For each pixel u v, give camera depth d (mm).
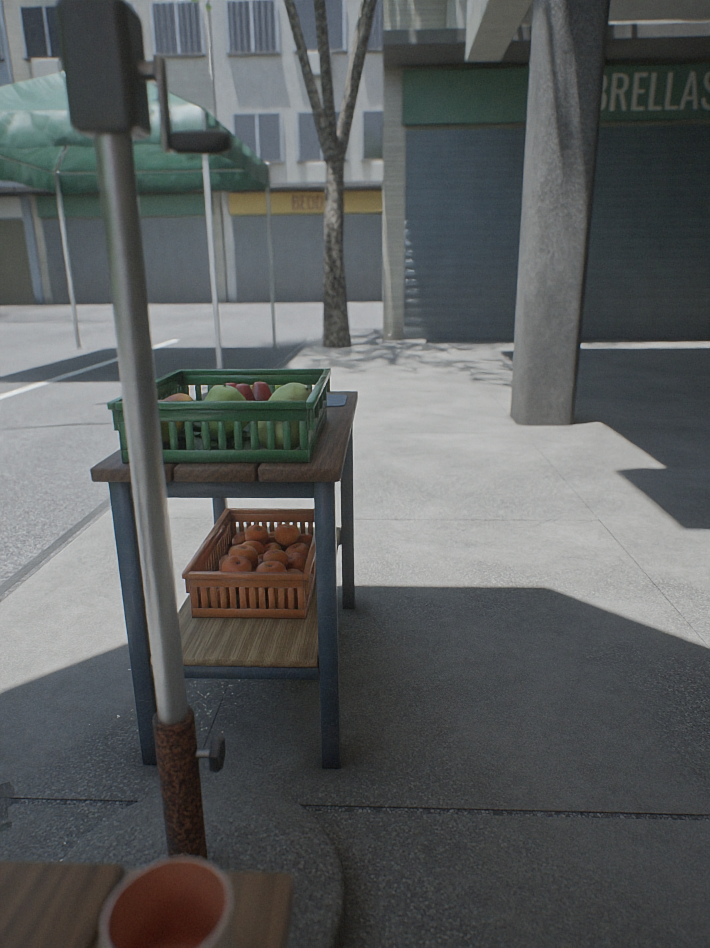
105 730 1434
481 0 5889
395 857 1114
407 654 1706
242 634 1339
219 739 910
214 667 1263
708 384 5652
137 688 1280
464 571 2175
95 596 2033
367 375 6355
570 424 4209
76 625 1866
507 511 2715
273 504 2827
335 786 1270
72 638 1799
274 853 1020
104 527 2590
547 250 3908
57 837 1162
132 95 663
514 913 1015
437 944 969
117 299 729
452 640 1769
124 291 725
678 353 7760
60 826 1185
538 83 3701
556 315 4012
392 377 6217
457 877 1076
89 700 1535
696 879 1068
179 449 1209
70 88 659
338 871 1016
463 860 1107
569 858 1109
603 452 3578
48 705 1519
